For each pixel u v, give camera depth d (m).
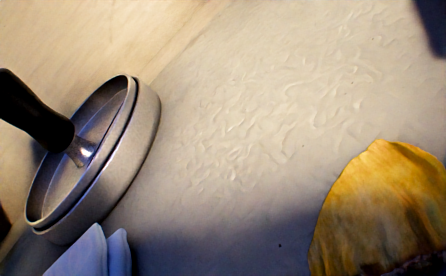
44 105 0.225
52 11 0.280
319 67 0.154
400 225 0.087
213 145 0.173
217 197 0.149
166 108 0.234
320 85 0.147
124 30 0.308
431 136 0.099
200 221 0.147
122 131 0.206
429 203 0.085
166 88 0.254
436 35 0.118
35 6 0.274
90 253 0.155
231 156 0.159
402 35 0.130
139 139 0.210
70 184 0.240
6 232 0.350
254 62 0.193
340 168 0.116
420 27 0.126
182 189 0.169
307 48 0.168
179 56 0.275
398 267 0.082
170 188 0.177
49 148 0.228
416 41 0.124
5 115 0.207
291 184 0.127
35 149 0.325
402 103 0.113
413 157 0.095
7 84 0.203
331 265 0.094
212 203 0.149
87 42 0.302
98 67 0.314
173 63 0.275
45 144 0.225
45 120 0.221
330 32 0.163
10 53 0.282
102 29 0.301
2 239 0.349
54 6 0.279
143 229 0.172
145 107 0.222
